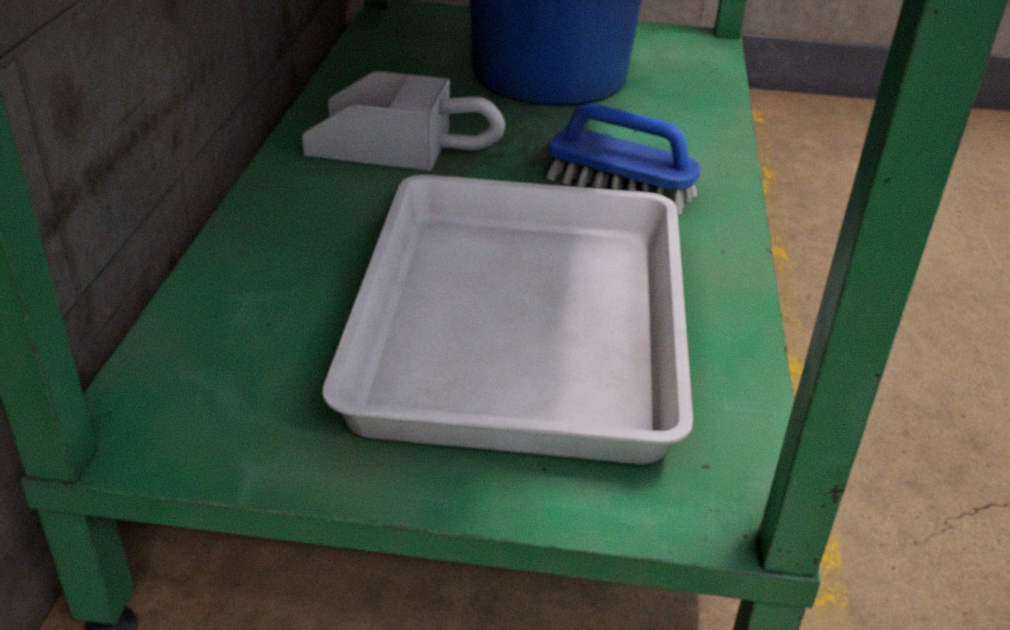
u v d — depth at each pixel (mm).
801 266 1414
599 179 1134
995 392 1211
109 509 763
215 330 911
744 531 748
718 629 921
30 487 759
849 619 936
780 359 914
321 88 1334
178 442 795
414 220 1060
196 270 985
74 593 835
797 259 1428
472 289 975
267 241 1032
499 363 887
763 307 978
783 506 681
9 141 628
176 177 1064
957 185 1626
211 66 1123
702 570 722
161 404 830
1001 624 940
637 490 776
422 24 1533
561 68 1287
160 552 961
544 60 1280
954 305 1353
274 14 1307
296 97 1432
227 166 1202
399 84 1216
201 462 779
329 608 918
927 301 1358
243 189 1114
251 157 1279
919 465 1104
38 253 673
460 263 1010
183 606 914
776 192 1581
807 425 639
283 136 1219
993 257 1455
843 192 1591
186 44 1053
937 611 948
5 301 662
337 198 1108
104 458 778
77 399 746
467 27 1532
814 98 1871
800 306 1336
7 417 725
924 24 488
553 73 1291
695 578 727
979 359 1261
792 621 747
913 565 991
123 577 858
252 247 1022
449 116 1284
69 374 731
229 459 783
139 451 786
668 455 808
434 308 948
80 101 857
